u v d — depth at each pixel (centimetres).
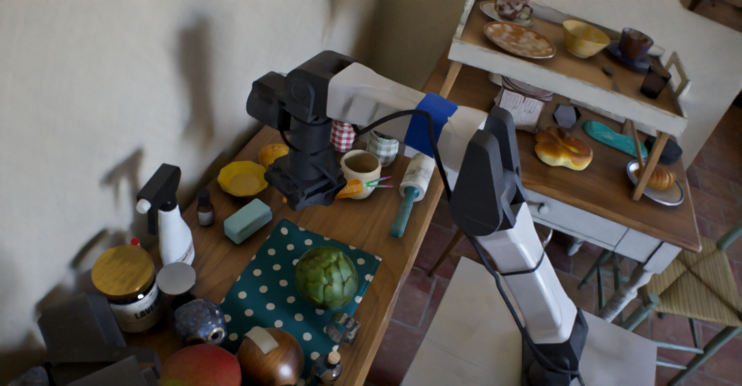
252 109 66.0
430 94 55.0
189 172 89.2
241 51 90.9
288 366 65.7
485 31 103.3
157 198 63.5
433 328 77.9
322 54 60.2
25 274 55.9
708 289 135.4
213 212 84.7
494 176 50.7
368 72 58.0
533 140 122.4
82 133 58.5
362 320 77.2
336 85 55.8
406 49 174.6
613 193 112.0
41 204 55.3
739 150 294.1
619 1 135.9
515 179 57.2
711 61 134.9
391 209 95.9
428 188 101.8
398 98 54.7
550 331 61.2
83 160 60.4
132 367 26.0
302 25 113.3
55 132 53.8
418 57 175.0
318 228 89.7
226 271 80.0
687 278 137.6
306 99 58.4
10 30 42.3
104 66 57.9
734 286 137.6
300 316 75.9
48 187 55.6
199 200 81.5
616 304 128.2
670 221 108.0
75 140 57.7
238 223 83.4
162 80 71.0
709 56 134.2
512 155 55.4
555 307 60.0
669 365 148.9
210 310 65.1
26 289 56.8
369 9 159.5
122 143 67.3
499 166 51.8
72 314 30.5
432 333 77.2
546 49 103.6
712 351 138.1
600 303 161.4
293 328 74.2
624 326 137.5
